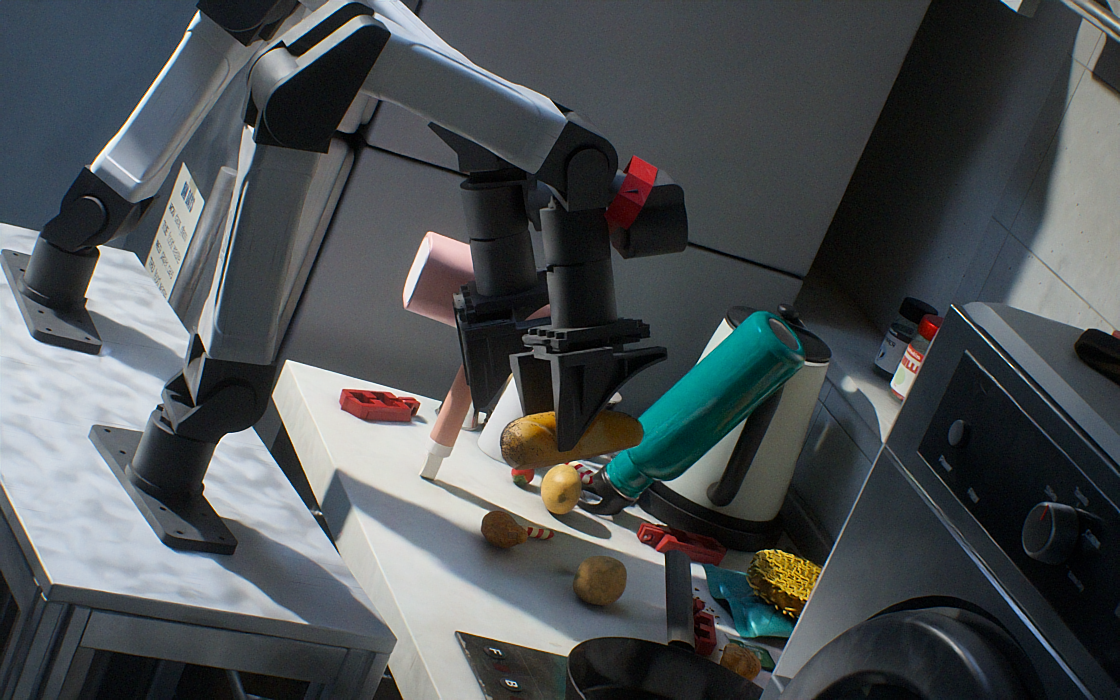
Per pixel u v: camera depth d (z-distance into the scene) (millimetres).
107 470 2432
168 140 2647
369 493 2698
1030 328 1784
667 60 2991
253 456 2593
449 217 3000
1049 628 1638
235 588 2316
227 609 2273
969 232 3150
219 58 2611
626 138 3016
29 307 2686
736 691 2499
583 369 2391
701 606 2714
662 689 2500
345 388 2938
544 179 2373
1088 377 1726
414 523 2674
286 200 2325
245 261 2339
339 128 2926
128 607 2228
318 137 2288
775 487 2954
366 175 2954
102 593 2212
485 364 2608
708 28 2989
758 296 3139
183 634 2264
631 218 2414
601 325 2423
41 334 2642
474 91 2332
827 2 3013
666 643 2644
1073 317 2904
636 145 3023
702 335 3141
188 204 3264
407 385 3069
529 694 2407
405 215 2985
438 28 2908
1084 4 2354
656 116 3015
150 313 2832
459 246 2712
